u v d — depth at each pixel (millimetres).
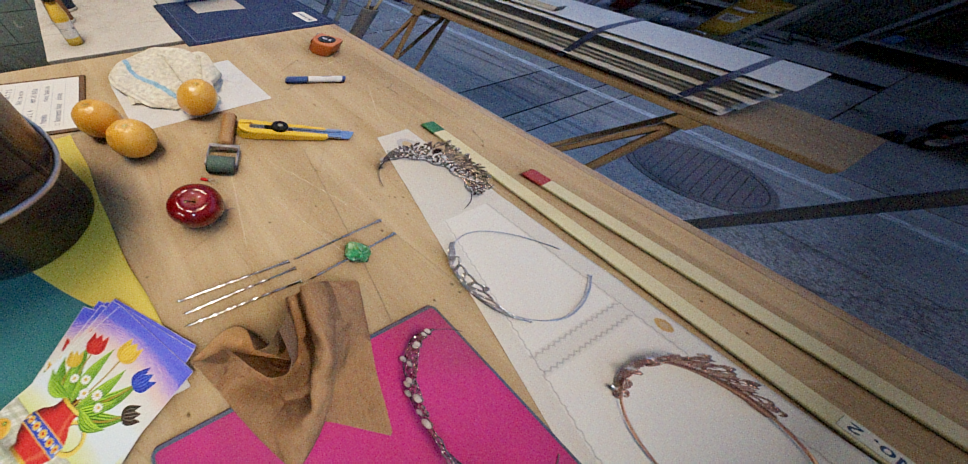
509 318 280
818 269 1057
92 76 551
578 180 399
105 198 365
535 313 283
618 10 2207
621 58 873
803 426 230
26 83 525
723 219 1005
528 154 432
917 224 1196
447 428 224
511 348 263
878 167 1414
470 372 249
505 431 224
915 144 1506
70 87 519
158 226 340
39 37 1682
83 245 321
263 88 535
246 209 358
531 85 1849
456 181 394
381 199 372
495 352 261
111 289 290
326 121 475
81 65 577
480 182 368
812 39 2399
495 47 2192
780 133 723
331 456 213
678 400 240
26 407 222
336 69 585
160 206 358
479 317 280
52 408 222
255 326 271
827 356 259
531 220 354
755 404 235
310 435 179
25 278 296
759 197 1272
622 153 942
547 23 986
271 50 634
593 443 222
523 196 372
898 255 1100
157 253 318
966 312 966
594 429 227
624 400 240
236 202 365
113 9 770
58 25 576
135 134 345
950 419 236
